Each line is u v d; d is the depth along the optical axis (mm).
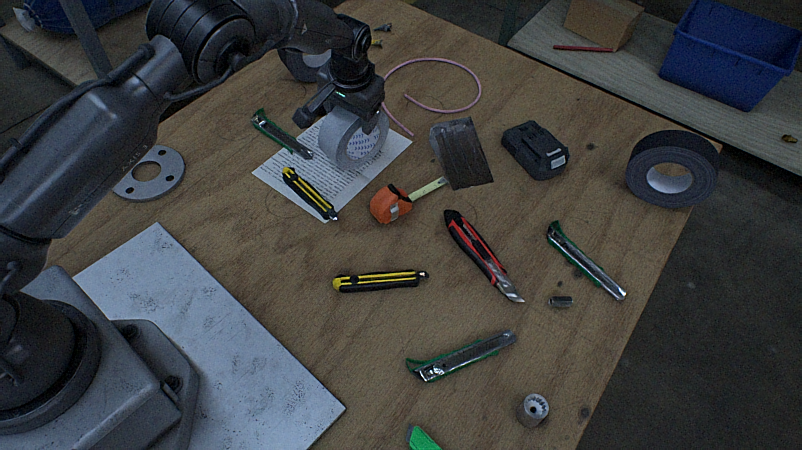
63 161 387
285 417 672
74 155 389
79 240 831
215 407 676
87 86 395
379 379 718
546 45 2218
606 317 790
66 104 389
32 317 472
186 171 927
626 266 847
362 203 901
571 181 953
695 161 829
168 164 922
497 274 815
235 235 850
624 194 940
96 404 503
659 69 2152
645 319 1681
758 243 1886
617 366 1582
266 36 482
